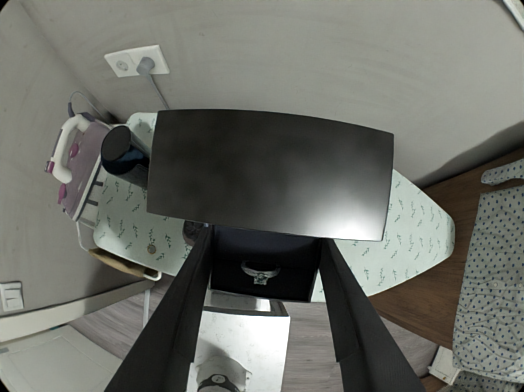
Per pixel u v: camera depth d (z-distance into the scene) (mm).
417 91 278
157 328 54
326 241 101
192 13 219
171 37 269
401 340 1113
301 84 368
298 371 1053
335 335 70
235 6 208
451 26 116
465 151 369
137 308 1088
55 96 282
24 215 244
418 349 1083
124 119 602
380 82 299
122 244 374
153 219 392
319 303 1182
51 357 440
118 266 410
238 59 326
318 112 448
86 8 139
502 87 131
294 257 107
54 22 122
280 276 109
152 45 283
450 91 232
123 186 402
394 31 184
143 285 985
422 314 488
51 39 162
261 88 403
